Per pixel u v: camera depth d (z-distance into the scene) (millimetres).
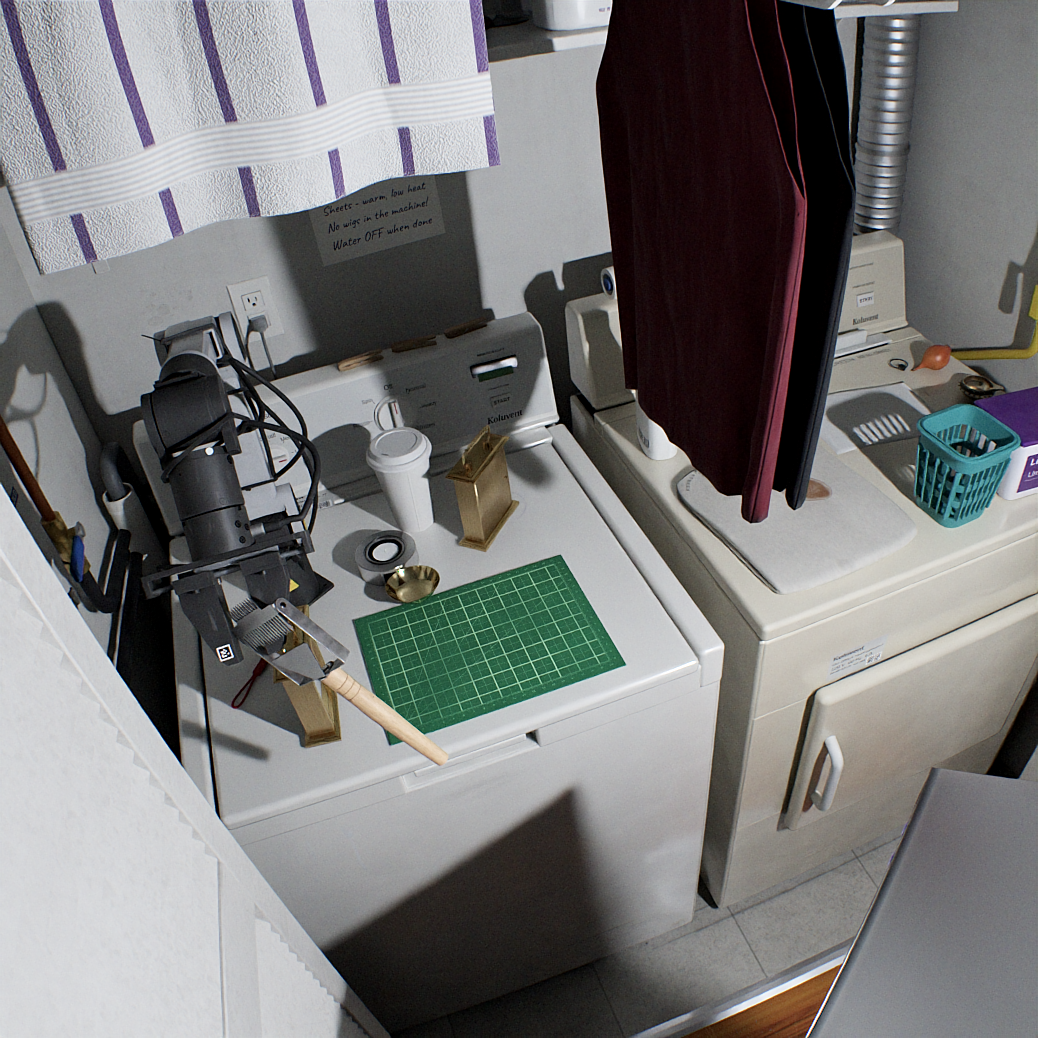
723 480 873
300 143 599
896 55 1369
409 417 1368
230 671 1106
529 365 1406
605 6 1028
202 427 702
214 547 697
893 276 1542
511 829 1161
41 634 531
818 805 1326
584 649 1069
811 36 615
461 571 1205
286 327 1445
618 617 1107
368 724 1019
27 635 507
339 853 1063
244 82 562
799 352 763
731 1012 1510
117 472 1290
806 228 680
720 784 1410
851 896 1655
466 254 1475
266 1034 737
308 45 556
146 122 559
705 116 667
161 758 670
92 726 565
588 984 1589
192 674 1109
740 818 1394
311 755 992
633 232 888
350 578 1218
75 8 487
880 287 1544
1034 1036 459
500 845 1180
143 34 525
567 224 1501
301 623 698
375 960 1290
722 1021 1500
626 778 1178
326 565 1245
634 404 1476
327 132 604
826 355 717
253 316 1406
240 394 1009
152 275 1308
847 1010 538
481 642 1096
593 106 1378
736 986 1549
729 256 717
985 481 1102
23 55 499
